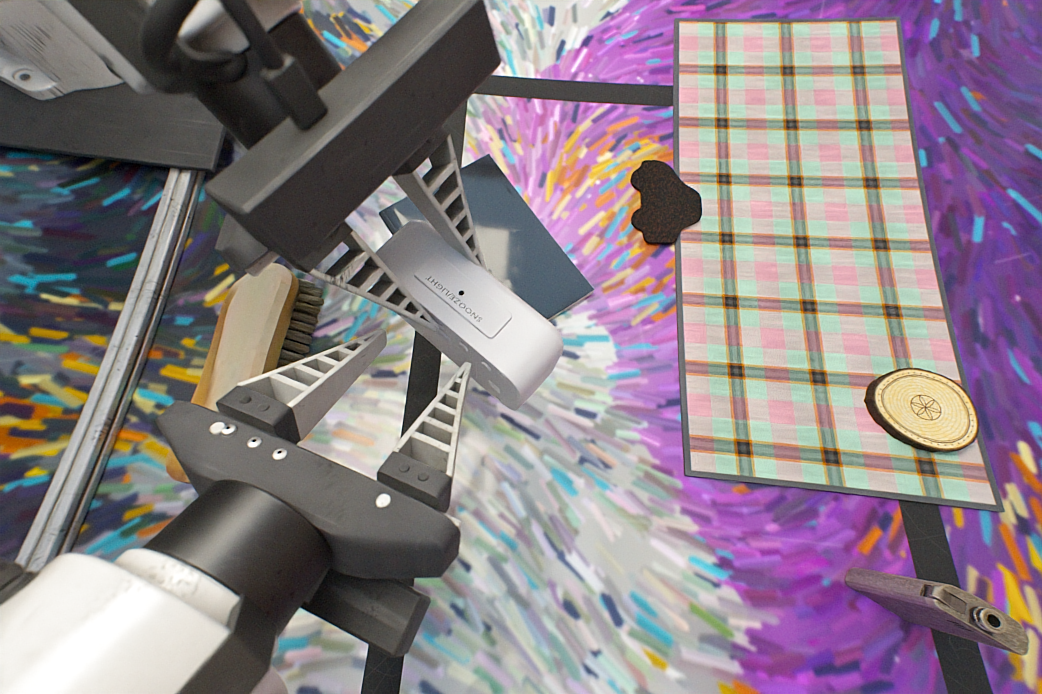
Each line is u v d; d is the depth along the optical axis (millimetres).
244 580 171
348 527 191
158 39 152
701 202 547
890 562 446
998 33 630
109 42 177
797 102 597
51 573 155
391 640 228
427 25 190
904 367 497
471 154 574
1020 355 508
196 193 541
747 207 553
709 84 605
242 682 151
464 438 469
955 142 585
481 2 192
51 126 535
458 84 198
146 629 143
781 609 432
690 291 519
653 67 618
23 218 532
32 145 527
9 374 482
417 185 265
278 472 204
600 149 580
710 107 595
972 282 531
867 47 621
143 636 142
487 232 535
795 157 574
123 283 513
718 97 599
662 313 515
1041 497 467
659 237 538
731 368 493
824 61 615
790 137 582
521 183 563
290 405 236
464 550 439
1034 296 527
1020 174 572
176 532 177
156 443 464
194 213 540
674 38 626
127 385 472
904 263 533
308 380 260
